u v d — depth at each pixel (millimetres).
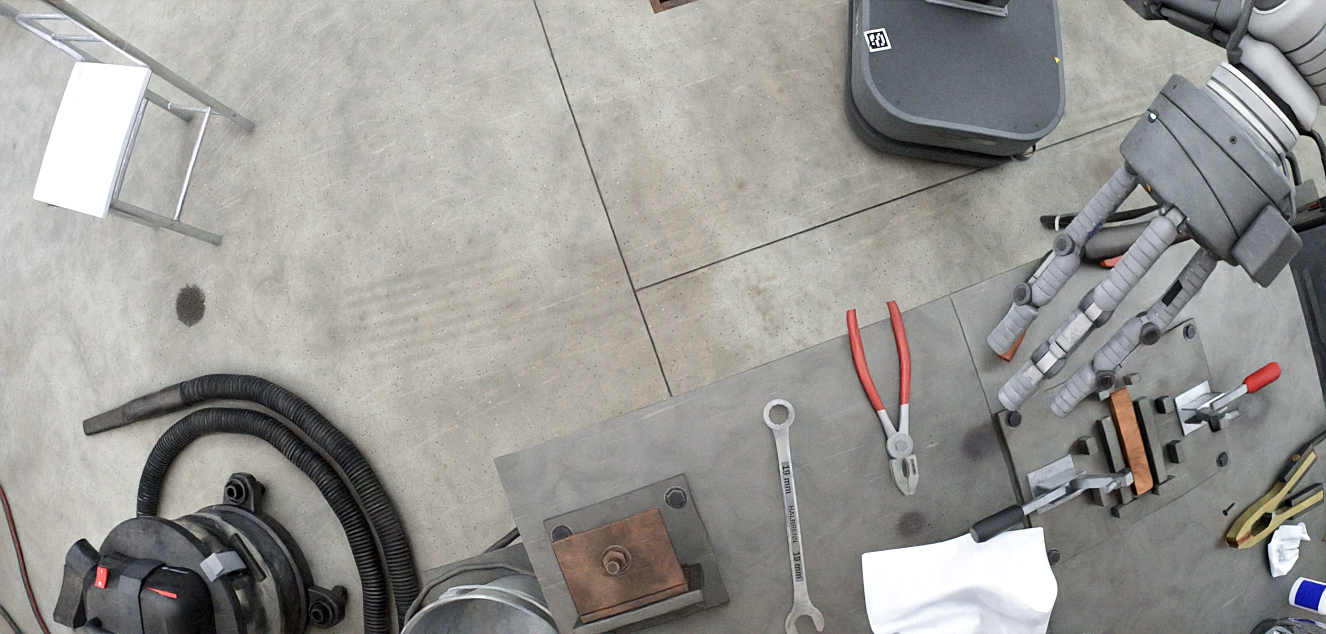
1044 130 1411
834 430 776
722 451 776
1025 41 1432
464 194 1683
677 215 1668
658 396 1628
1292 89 302
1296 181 1157
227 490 1473
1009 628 737
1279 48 301
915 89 1423
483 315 1653
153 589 1074
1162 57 1694
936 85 1423
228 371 1651
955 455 770
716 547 766
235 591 1225
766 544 765
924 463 770
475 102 1706
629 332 1643
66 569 1590
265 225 1687
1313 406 762
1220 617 737
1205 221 330
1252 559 744
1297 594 717
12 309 1684
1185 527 752
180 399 1585
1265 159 304
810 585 759
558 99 1702
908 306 1638
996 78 1423
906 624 747
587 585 652
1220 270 784
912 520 764
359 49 1730
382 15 1738
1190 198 331
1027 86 1421
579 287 1655
